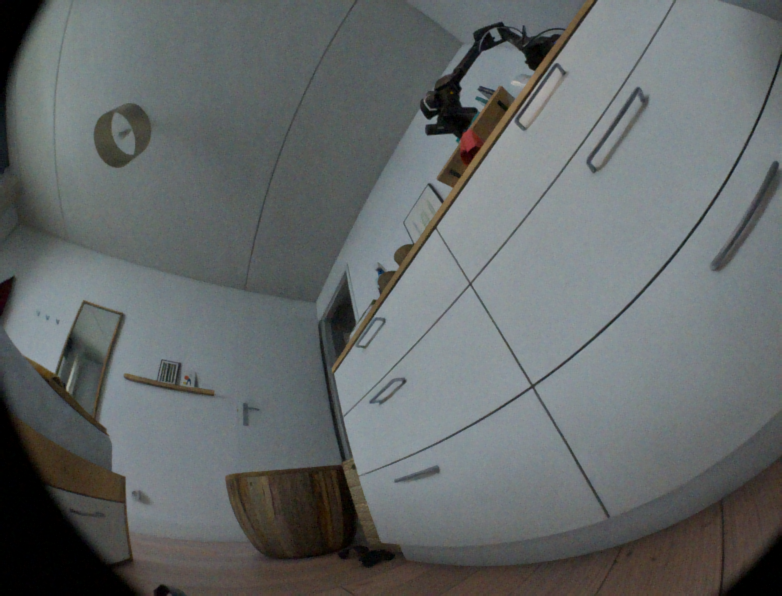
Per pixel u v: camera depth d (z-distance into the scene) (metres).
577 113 0.415
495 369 0.439
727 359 0.168
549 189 0.440
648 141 0.304
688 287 0.233
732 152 0.196
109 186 1.187
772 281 0.139
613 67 0.359
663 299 0.257
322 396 2.052
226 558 0.409
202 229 1.901
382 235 1.997
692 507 0.131
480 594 0.203
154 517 0.474
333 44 1.483
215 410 1.437
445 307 0.581
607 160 0.359
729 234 0.197
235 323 2.160
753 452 0.102
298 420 1.740
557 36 0.543
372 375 0.755
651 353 0.251
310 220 2.341
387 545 0.612
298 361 2.186
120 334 1.191
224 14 1.011
